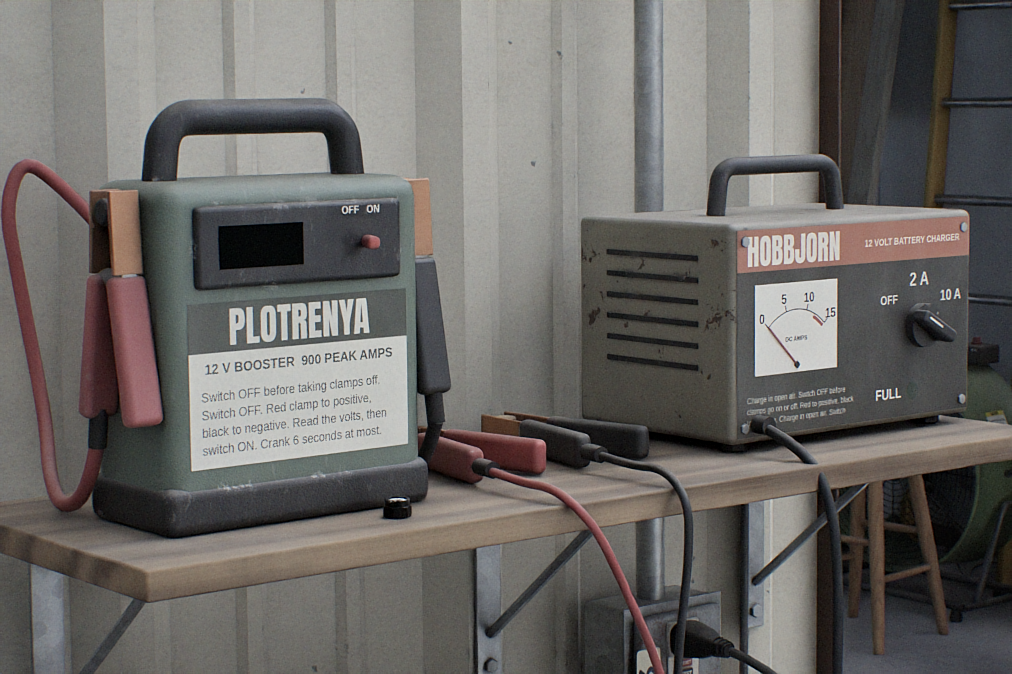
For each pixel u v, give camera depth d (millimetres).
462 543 1419
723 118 1939
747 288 1645
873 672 6137
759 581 1971
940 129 7257
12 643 1575
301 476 1422
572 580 1881
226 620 1682
